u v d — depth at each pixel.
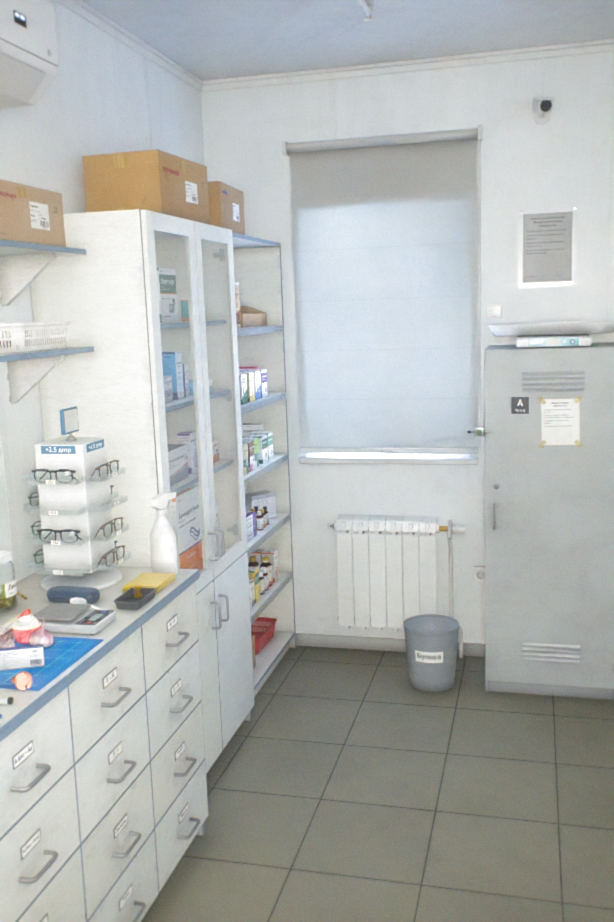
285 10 3.246
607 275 3.928
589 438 3.654
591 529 3.714
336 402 4.298
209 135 4.243
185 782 2.750
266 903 2.606
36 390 2.848
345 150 4.094
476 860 2.772
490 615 3.878
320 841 2.896
